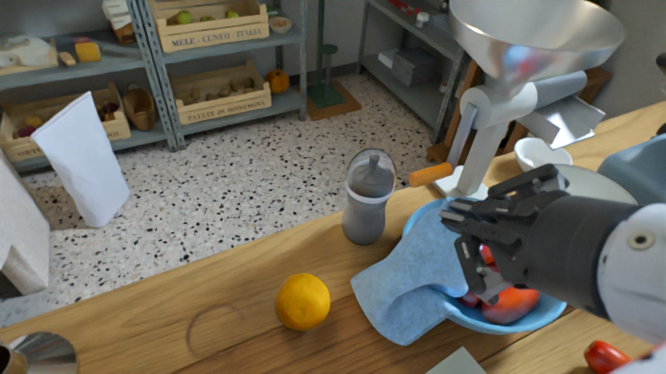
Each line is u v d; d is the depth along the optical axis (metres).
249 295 0.552
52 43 1.776
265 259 0.596
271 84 2.269
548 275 0.262
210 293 0.552
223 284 0.563
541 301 0.527
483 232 0.332
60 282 1.531
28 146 1.803
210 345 0.501
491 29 0.567
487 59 0.462
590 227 0.242
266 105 2.224
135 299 0.542
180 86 2.244
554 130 0.572
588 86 1.718
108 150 1.647
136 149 2.109
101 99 2.102
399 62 2.472
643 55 1.571
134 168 2.003
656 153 0.711
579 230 0.246
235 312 0.533
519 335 0.529
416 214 0.581
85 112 1.540
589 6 0.522
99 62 1.713
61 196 1.847
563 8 0.547
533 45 0.556
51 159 1.435
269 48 2.407
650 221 0.219
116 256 1.624
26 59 1.618
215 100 2.063
